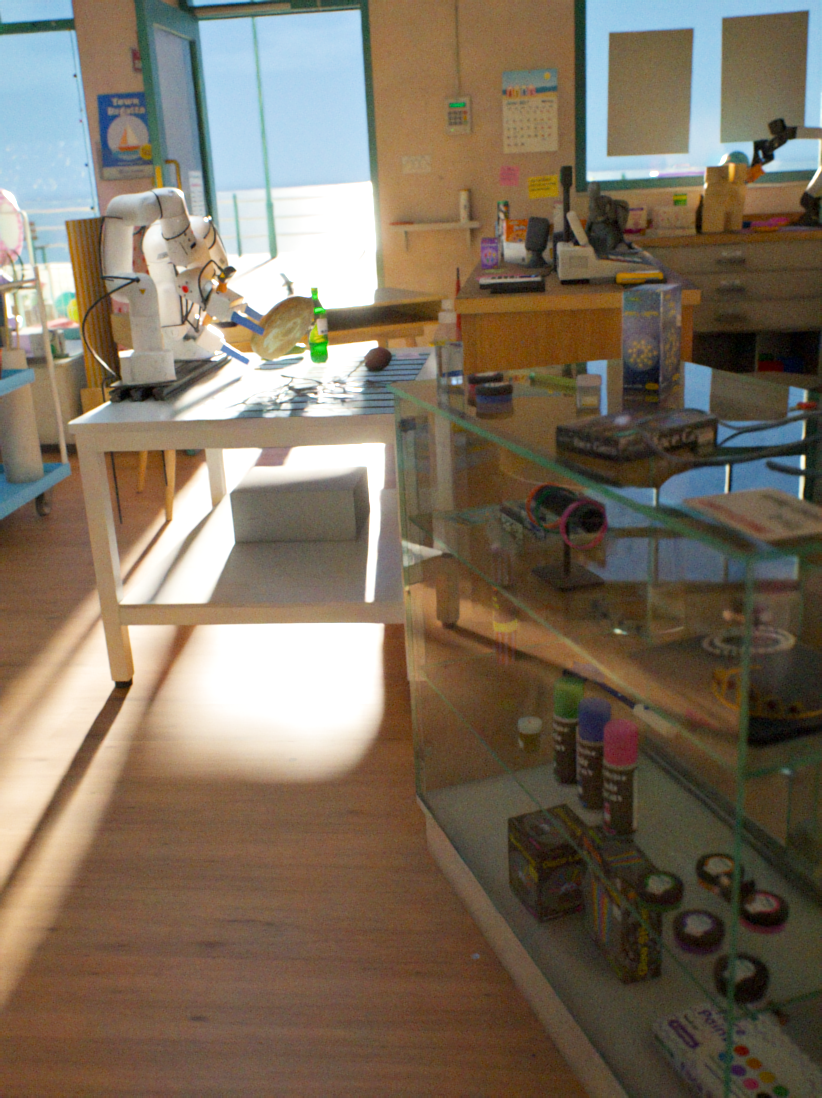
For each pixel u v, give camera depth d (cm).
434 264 590.3
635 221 556.6
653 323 167.5
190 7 564.3
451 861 202.7
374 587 289.7
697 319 523.1
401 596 282.5
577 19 559.1
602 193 569.9
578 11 558.0
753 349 534.1
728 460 128.8
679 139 574.7
